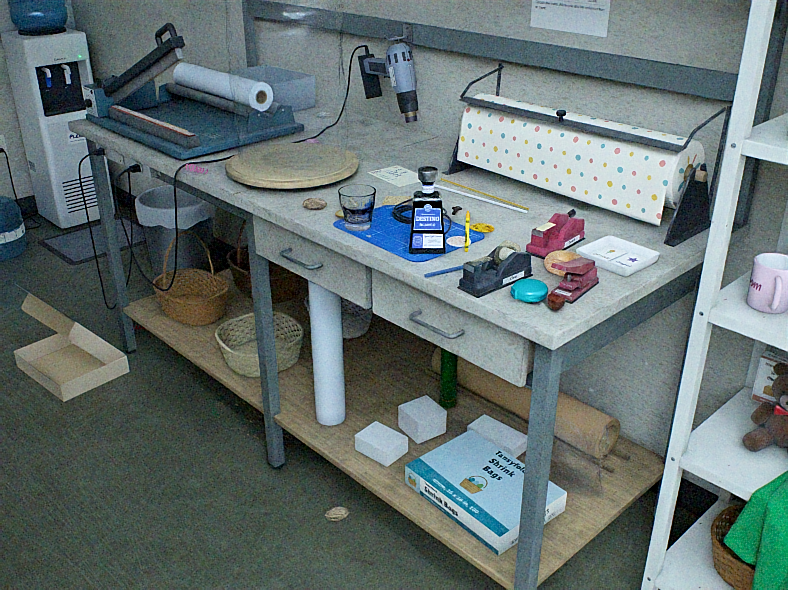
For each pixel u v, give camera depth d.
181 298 3.044
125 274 3.712
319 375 2.262
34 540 2.198
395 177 2.154
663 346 2.187
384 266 1.683
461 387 2.488
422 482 2.043
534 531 1.671
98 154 2.567
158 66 2.287
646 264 1.636
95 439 2.603
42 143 3.975
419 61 2.509
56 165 4.035
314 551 2.164
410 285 1.643
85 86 2.599
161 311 2.964
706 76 1.807
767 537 1.607
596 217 1.895
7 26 4.009
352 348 2.726
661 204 1.755
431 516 1.999
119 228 4.197
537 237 1.673
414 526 2.249
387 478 2.128
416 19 2.462
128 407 2.764
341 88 2.823
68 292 3.548
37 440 2.597
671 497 1.783
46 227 4.227
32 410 2.747
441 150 2.374
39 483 2.409
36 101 3.871
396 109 2.654
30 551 2.161
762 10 1.317
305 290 3.116
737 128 1.411
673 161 1.716
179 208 3.231
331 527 2.246
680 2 1.849
